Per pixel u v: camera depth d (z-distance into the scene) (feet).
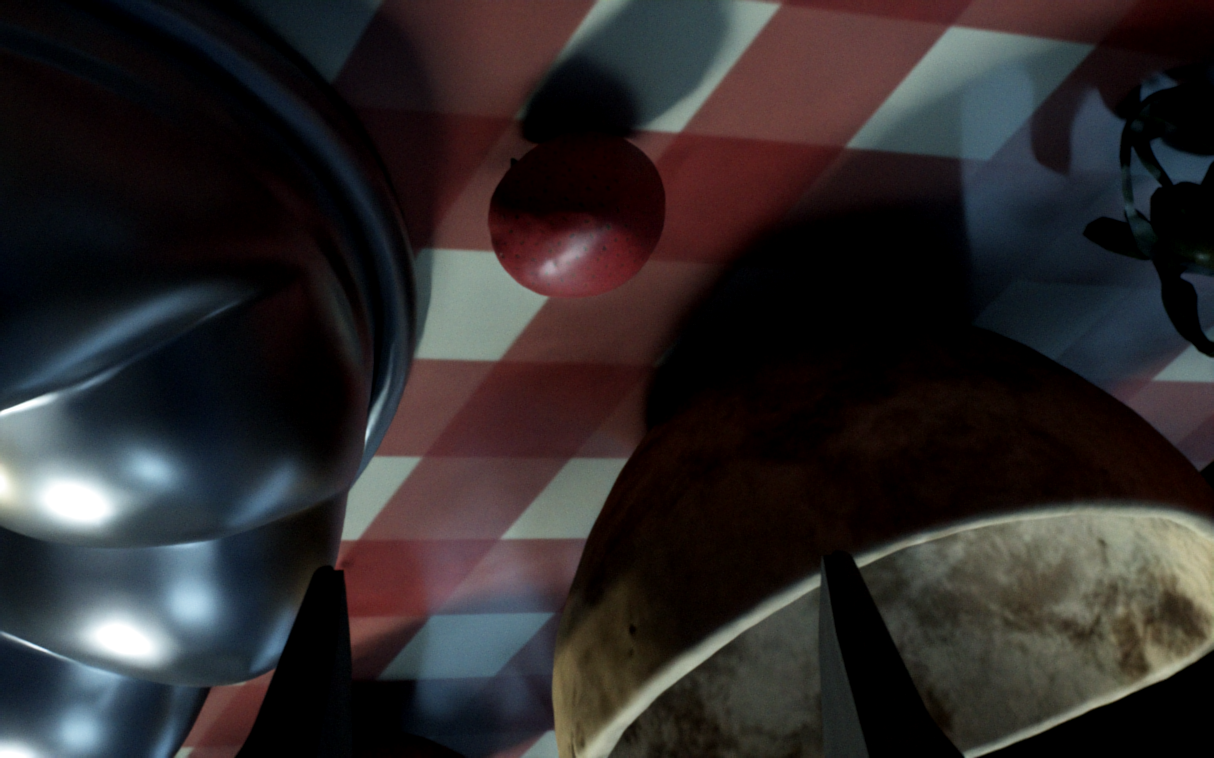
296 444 1.035
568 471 1.406
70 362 0.913
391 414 1.249
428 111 1.063
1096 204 1.283
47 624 1.139
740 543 1.187
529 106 1.079
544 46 1.042
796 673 1.491
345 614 0.843
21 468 0.988
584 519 1.468
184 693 1.257
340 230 1.075
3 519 1.031
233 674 1.171
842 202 1.217
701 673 1.461
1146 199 1.291
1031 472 1.180
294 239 1.024
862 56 1.108
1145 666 1.424
